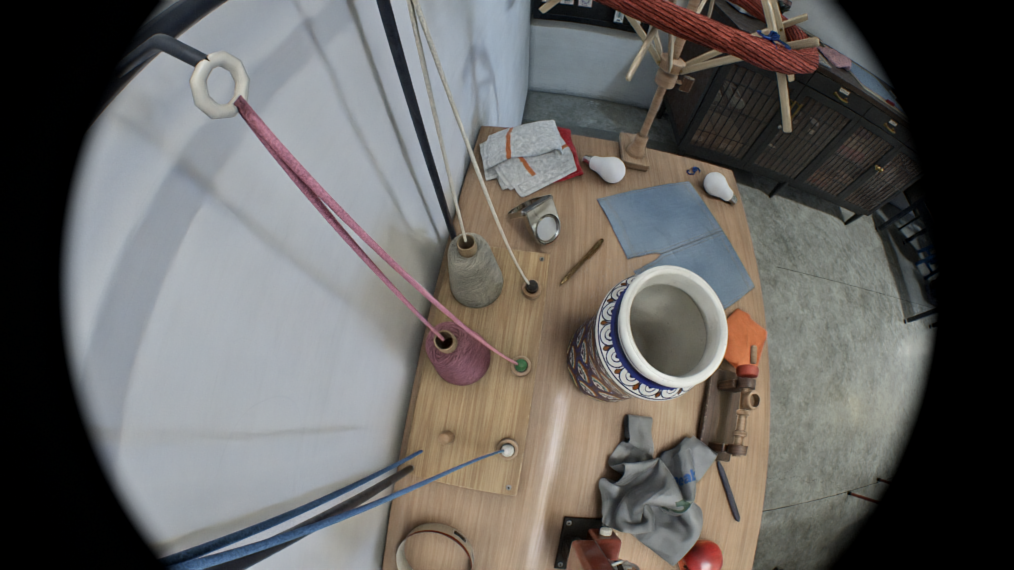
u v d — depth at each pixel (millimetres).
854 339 1239
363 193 283
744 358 471
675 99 1560
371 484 356
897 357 1135
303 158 188
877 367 1139
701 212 614
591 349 358
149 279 88
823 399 1133
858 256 1474
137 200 76
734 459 414
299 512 98
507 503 419
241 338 153
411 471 420
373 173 294
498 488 415
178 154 92
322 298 242
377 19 218
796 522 889
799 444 1061
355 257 289
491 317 524
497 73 844
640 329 490
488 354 475
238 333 150
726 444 374
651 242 584
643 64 1676
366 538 331
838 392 1131
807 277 1432
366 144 268
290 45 139
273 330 183
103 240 63
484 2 538
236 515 129
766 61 219
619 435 454
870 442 963
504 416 460
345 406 291
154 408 87
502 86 973
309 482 220
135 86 59
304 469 215
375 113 269
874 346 1198
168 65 70
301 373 217
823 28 897
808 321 1322
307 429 224
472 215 626
